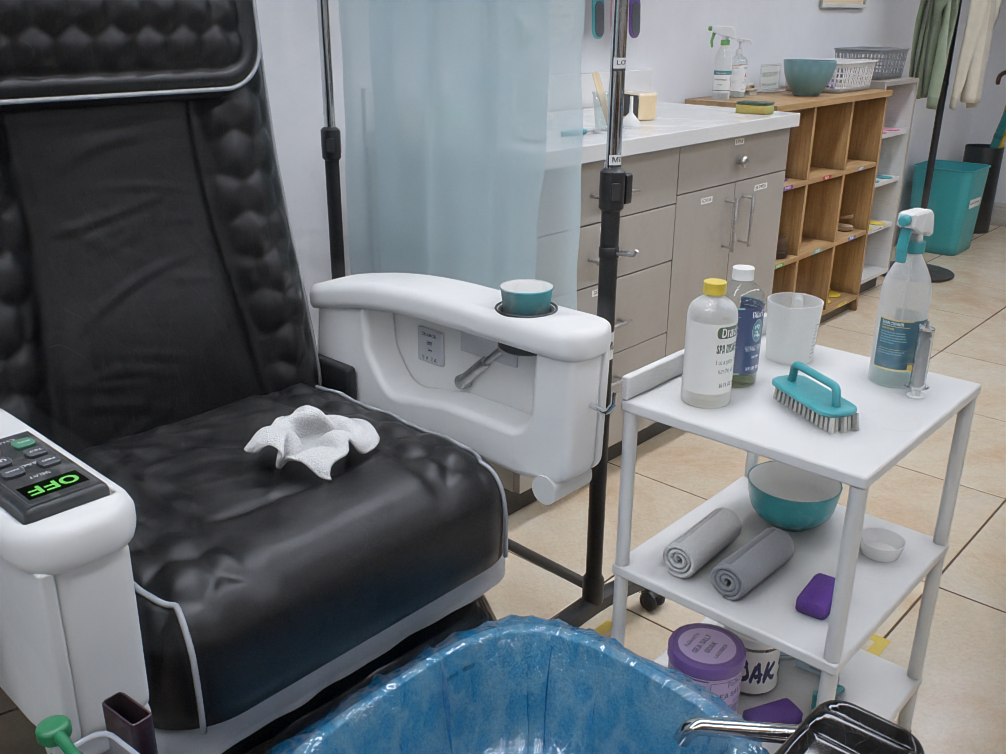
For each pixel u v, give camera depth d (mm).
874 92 3579
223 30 1376
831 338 3666
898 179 4151
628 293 2389
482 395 1524
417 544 1214
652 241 2411
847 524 1163
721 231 2660
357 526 1167
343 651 1157
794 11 3708
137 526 1132
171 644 1001
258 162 1478
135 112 1352
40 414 1284
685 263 2558
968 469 2622
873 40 4309
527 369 1440
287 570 1088
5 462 861
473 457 1345
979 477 2577
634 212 2320
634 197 2304
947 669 1823
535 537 2267
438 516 1243
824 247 3616
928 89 4214
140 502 1198
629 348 2456
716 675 1420
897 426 1269
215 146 1440
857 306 4068
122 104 1338
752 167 2702
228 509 1176
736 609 1340
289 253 1550
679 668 1445
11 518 797
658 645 1885
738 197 2684
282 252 1525
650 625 1946
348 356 1625
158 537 1121
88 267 1318
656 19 3058
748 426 1265
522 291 1394
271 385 1556
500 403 1501
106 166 1328
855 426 1254
